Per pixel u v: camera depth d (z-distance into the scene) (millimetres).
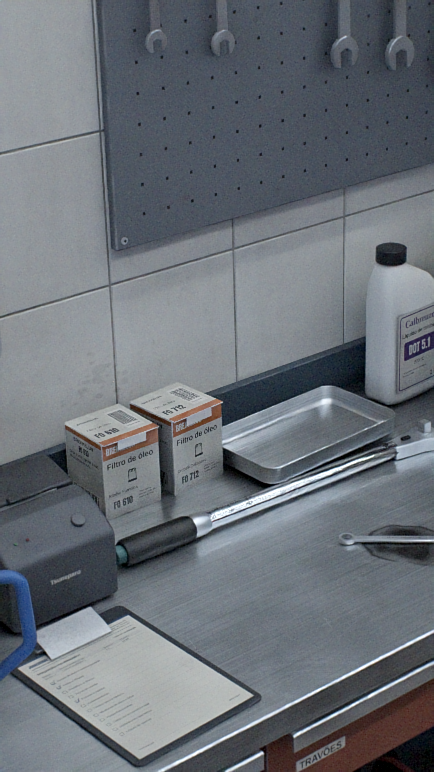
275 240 2115
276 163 2047
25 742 1523
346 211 2182
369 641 1664
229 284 2087
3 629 1707
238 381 2144
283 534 1877
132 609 1736
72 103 1842
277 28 1977
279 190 2065
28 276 1880
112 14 1816
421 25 2133
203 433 1976
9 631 1703
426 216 2288
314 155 2085
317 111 2063
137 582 1787
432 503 1936
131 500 1934
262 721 1547
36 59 1793
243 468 2003
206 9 1898
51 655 1645
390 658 1645
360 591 1755
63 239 1895
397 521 1897
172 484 1971
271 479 1974
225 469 2036
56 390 1961
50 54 1802
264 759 1624
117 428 1916
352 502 1944
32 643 1519
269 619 1709
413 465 2030
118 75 1848
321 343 2233
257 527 1894
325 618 1707
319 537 1868
